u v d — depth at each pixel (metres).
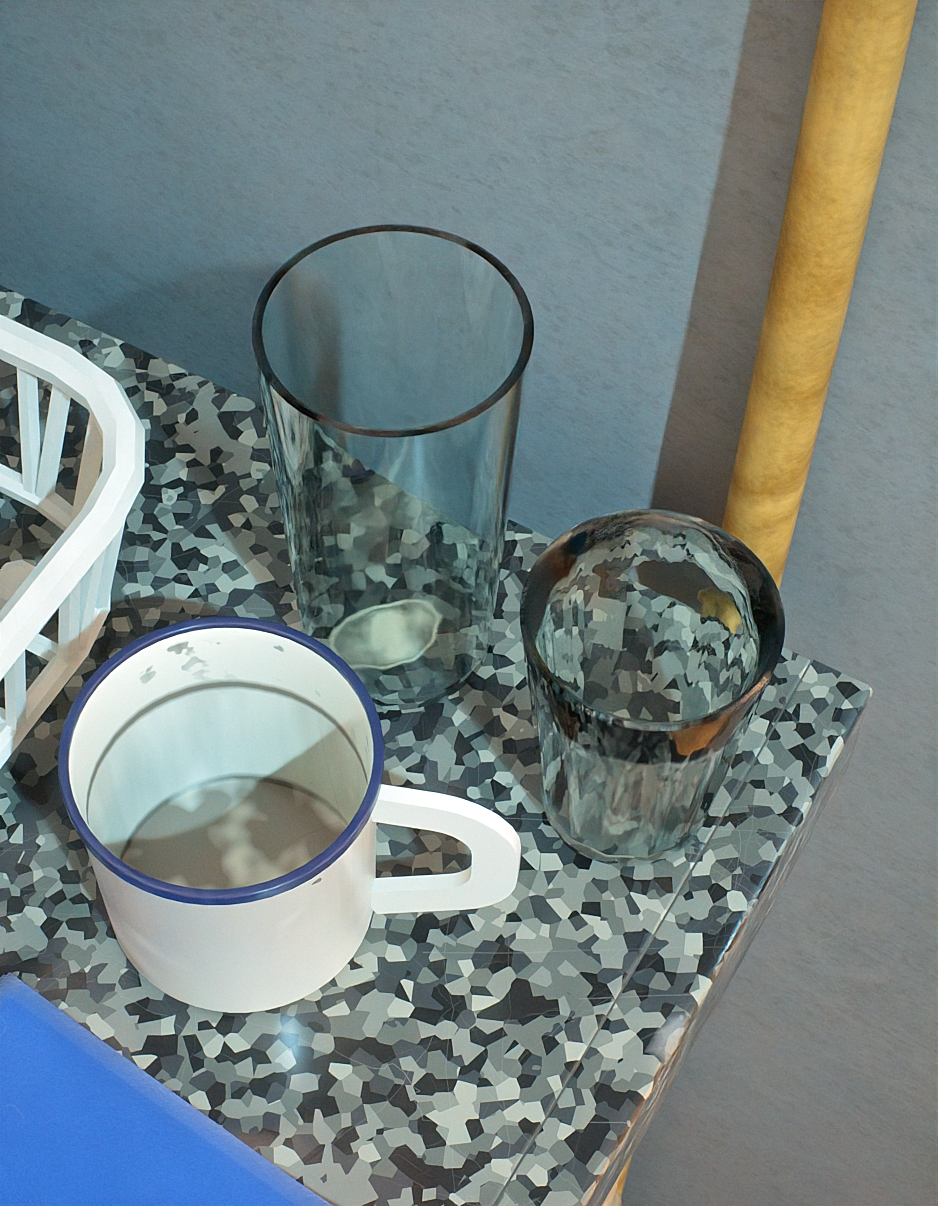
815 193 0.568
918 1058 0.961
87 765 0.579
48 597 0.588
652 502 0.755
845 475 0.692
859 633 0.750
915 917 0.871
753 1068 1.055
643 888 0.630
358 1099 0.594
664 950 0.620
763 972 0.974
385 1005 0.609
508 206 0.678
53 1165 0.572
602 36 0.603
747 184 0.618
